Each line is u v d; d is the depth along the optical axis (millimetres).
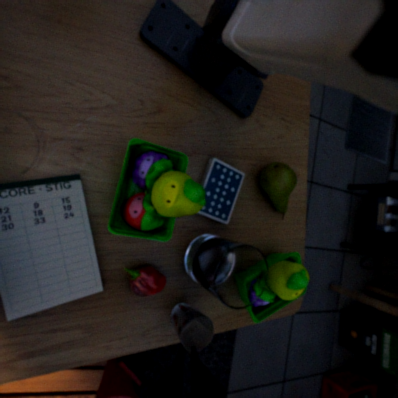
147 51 346
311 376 1575
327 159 1598
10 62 280
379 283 1834
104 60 322
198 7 378
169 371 215
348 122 1674
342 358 1700
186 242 377
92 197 319
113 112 328
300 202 478
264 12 194
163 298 363
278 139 451
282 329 1459
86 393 588
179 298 374
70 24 305
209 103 389
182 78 369
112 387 851
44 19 293
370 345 1501
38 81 292
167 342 367
